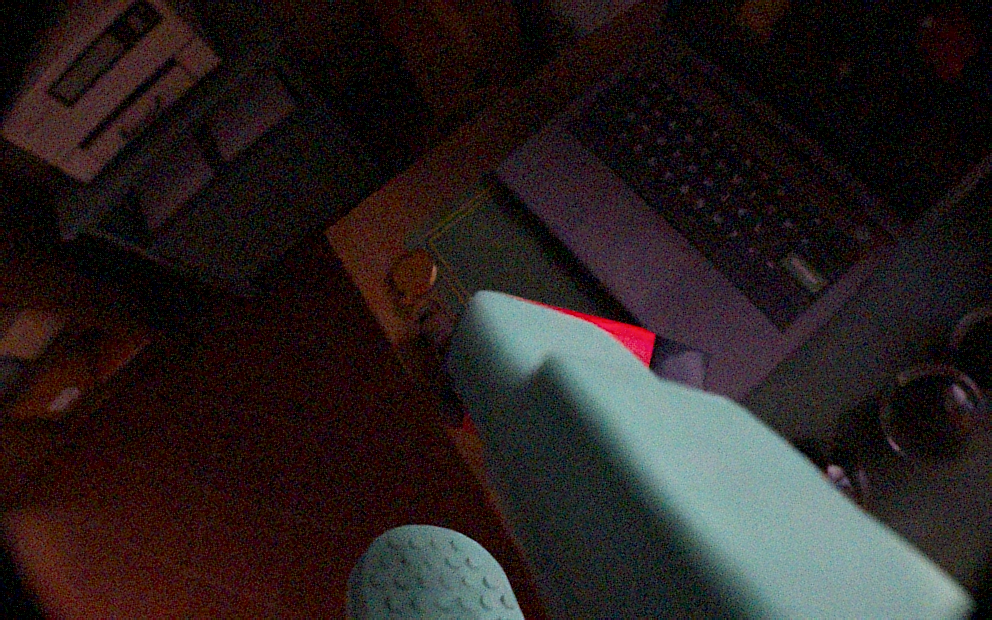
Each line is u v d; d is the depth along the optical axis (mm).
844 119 368
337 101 1571
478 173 508
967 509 342
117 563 1350
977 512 339
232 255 1264
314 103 1046
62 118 746
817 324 389
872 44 316
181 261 1168
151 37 748
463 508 1182
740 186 428
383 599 72
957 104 288
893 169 356
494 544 1147
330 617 1183
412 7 1208
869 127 355
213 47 861
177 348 1410
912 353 381
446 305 481
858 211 401
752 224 418
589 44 519
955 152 307
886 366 384
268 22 886
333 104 1419
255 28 890
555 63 522
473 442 443
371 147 1495
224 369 1420
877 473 367
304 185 1225
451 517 1183
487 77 1313
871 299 399
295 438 1319
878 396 380
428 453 1234
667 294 420
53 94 702
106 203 896
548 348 57
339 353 1350
